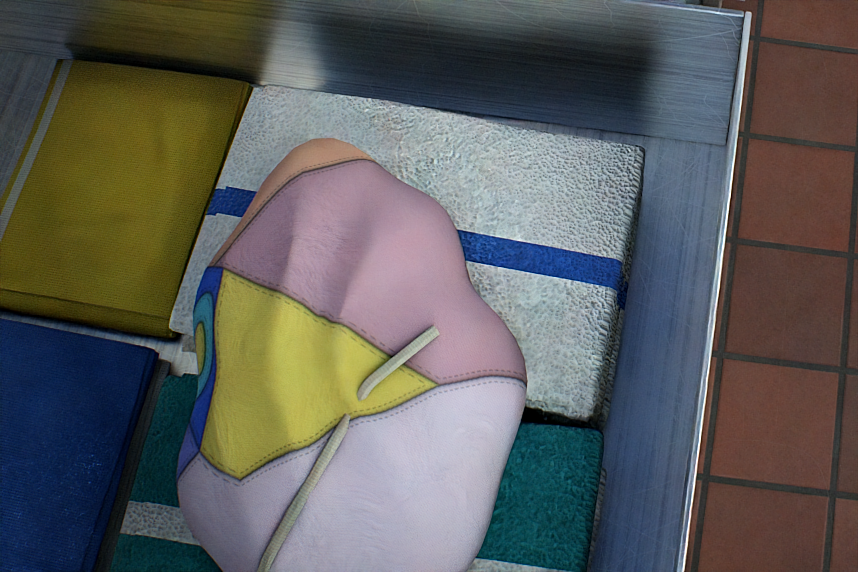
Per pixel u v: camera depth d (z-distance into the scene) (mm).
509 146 667
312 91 683
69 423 626
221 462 513
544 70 692
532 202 650
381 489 513
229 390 524
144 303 675
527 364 609
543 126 748
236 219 642
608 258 637
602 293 628
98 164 715
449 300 564
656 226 719
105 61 759
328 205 571
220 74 752
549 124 749
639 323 690
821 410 1435
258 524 504
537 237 641
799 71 1655
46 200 703
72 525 601
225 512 514
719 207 693
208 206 708
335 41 695
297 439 508
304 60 721
